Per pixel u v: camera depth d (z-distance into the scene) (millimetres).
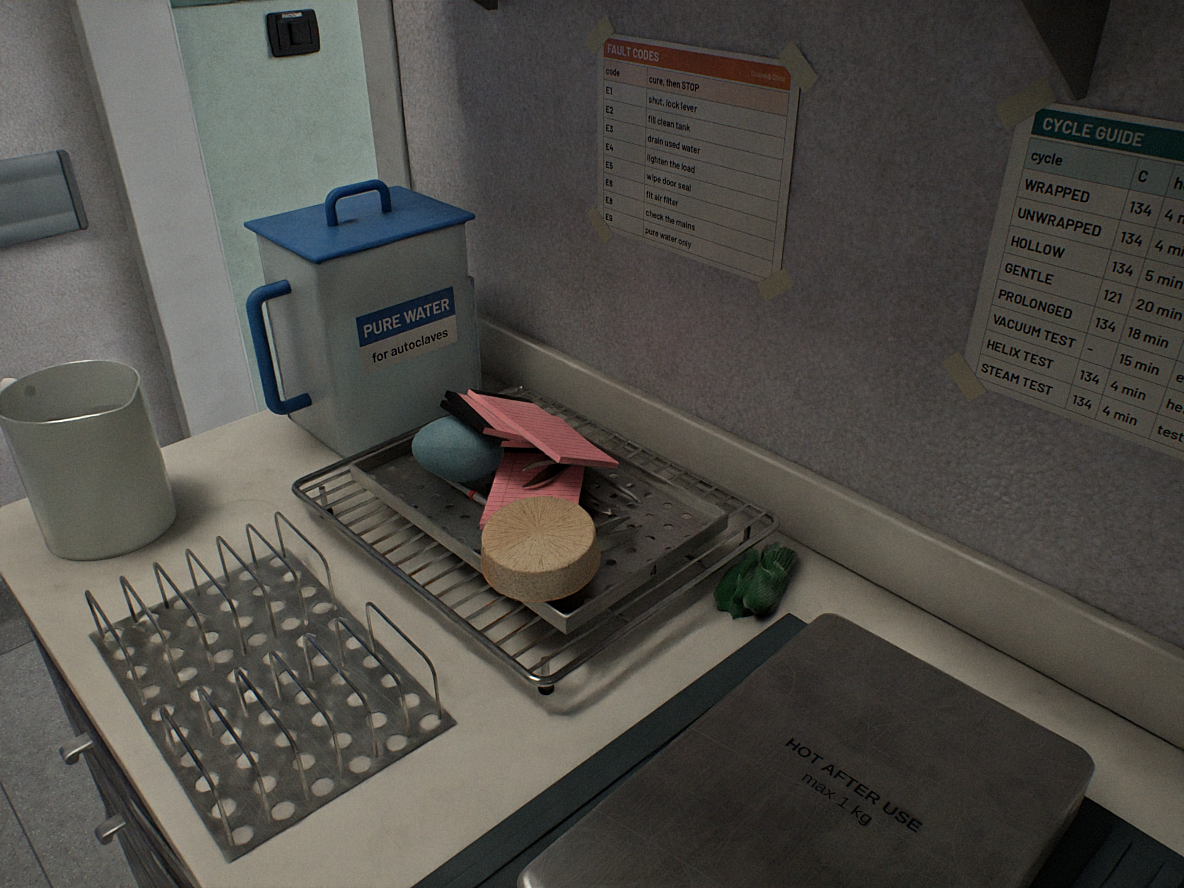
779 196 728
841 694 605
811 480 793
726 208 770
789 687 610
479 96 954
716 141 753
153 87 1811
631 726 657
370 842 580
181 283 1992
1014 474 669
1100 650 652
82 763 1751
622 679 694
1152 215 543
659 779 550
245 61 1960
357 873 563
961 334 660
